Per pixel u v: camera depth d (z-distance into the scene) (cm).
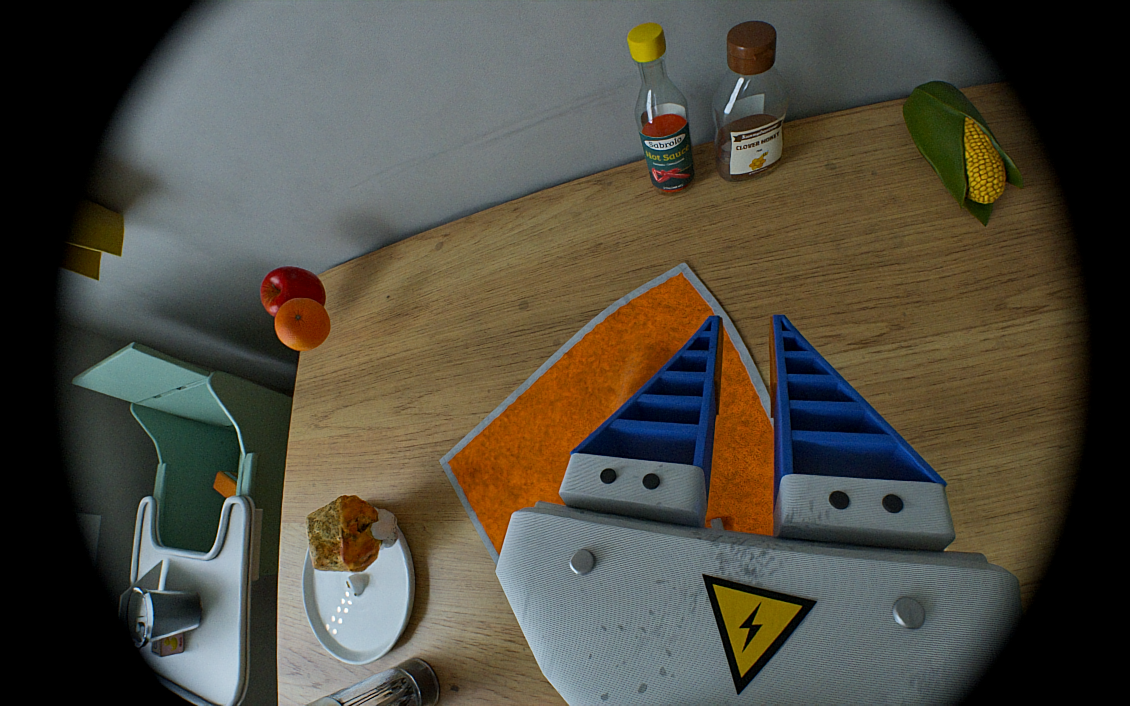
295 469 49.1
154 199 41.3
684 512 9.4
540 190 50.4
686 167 37.8
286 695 39.6
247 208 46.2
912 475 8.4
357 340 51.7
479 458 40.0
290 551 45.5
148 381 55.7
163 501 66.0
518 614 8.5
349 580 38.8
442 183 47.5
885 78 35.4
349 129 38.3
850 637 6.1
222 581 51.9
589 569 8.4
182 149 35.9
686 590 7.6
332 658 39.1
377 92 34.9
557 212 46.4
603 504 10.4
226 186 42.2
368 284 54.3
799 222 36.1
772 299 35.0
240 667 45.0
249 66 29.7
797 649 6.2
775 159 36.6
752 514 30.3
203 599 52.5
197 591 53.5
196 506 72.9
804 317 33.5
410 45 31.0
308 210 48.6
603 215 44.0
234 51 28.0
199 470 75.3
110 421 70.4
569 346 40.3
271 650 92.7
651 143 34.9
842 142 36.9
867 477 10.0
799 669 6.0
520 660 32.8
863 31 30.8
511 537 9.9
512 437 39.4
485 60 33.4
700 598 7.4
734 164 36.7
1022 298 27.2
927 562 6.5
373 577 39.7
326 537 32.9
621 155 45.8
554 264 44.2
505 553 9.6
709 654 6.6
